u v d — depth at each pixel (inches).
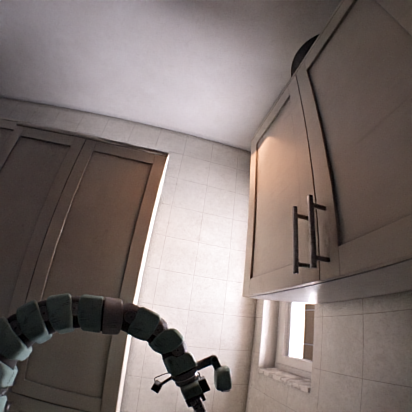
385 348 20.14
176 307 49.06
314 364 29.80
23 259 29.42
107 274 32.42
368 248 13.11
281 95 32.45
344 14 18.61
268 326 48.53
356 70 16.99
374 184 13.96
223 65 47.07
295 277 20.27
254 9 35.08
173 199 59.10
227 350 47.87
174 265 52.70
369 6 15.27
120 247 34.52
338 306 29.30
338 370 25.22
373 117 14.73
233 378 45.51
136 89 55.00
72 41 42.39
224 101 56.26
